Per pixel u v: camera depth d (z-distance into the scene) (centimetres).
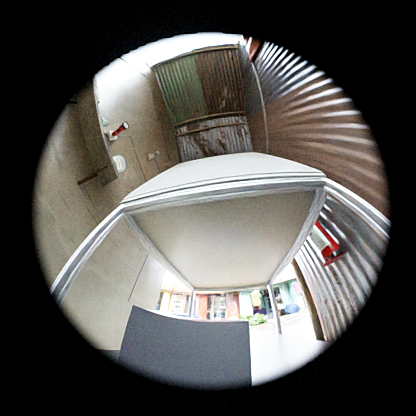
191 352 10.6
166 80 99.7
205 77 103.6
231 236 49.3
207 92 129.5
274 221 43.1
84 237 34.9
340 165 31.8
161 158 136.0
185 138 196.8
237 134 185.1
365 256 17.0
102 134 31.7
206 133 191.4
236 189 31.2
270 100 72.1
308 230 41.0
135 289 62.2
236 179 33.3
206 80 109.0
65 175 23.1
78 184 32.2
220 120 176.4
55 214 18.4
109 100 35.8
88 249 20.2
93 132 29.2
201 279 86.7
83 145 30.6
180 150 207.7
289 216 41.2
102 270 41.2
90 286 28.9
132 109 66.0
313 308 46.4
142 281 73.0
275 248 55.5
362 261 18.3
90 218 40.9
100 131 30.2
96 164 41.4
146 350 9.5
